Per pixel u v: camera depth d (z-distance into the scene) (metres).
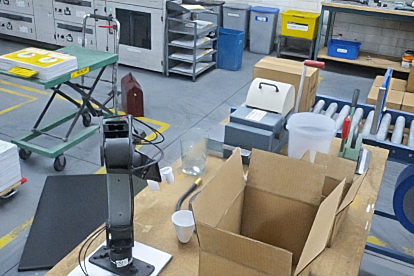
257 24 6.706
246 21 6.864
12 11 6.498
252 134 1.825
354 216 1.595
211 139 1.928
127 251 1.258
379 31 6.271
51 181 3.346
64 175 3.430
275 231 1.338
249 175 1.317
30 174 3.459
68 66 3.291
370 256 2.796
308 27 6.288
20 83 5.217
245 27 6.892
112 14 5.716
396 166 3.856
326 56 6.106
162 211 1.566
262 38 6.758
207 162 1.892
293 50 6.762
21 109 4.553
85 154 3.782
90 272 1.273
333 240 1.456
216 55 6.006
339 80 5.884
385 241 2.936
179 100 4.983
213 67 6.132
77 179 3.387
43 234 2.801
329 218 1.046
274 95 1.969
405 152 2.153
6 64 3.246
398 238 2.970
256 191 1.316
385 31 6.236
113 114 3.970
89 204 3.108
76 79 5.432
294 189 1.270
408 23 6.074
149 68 5.751
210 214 1.112
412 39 6.121
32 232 2.814
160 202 1.614
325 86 5.643
